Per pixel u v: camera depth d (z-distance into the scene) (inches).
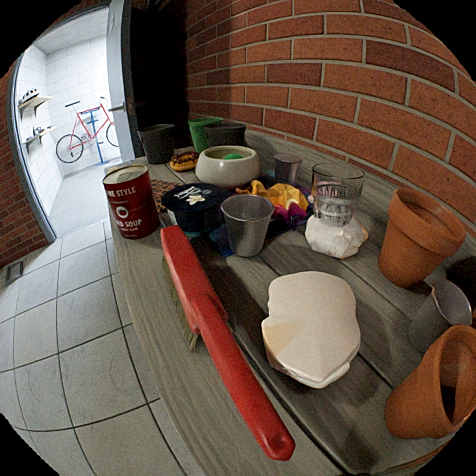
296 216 14.21
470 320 5.22
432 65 6.59
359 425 5.49
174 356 8.03
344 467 4.24
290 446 3.57
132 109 29.75
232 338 6.05
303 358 6.67
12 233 49.11
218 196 13.48
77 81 88.43
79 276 50.79
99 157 129.89
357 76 13.01
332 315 7.92
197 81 35.33
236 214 13.02
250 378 4.99
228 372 5.14
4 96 22.08
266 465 4.77
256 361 7.98
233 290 10.79
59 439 18.18
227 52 24.80
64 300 44.14
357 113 15.04
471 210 9.12
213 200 13.07
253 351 8.30
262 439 3.75
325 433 5.51
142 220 13.34
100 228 68.42
